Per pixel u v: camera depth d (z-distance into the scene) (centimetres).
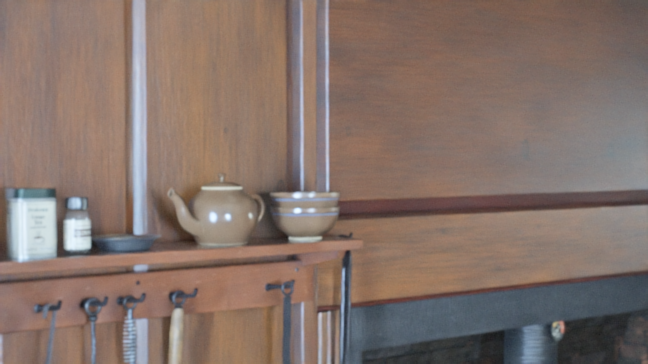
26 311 217.1
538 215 313.1
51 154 224.5
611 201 336.6
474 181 298.4
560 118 319.8
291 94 262.3
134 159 237.0
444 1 290.3
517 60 308.1
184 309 239.3
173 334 234.9
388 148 279.2
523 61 309.6
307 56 261.1
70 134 227.0
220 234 229.0
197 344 246.6
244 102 253.3
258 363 256.9
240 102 252.6
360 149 273.5
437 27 288.9
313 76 262.3
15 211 202.6
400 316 284.1
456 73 293.5
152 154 238.8
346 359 261.4
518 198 310.2
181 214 226.8
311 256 256.0
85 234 209.9
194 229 228.4
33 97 221.9
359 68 272.9
